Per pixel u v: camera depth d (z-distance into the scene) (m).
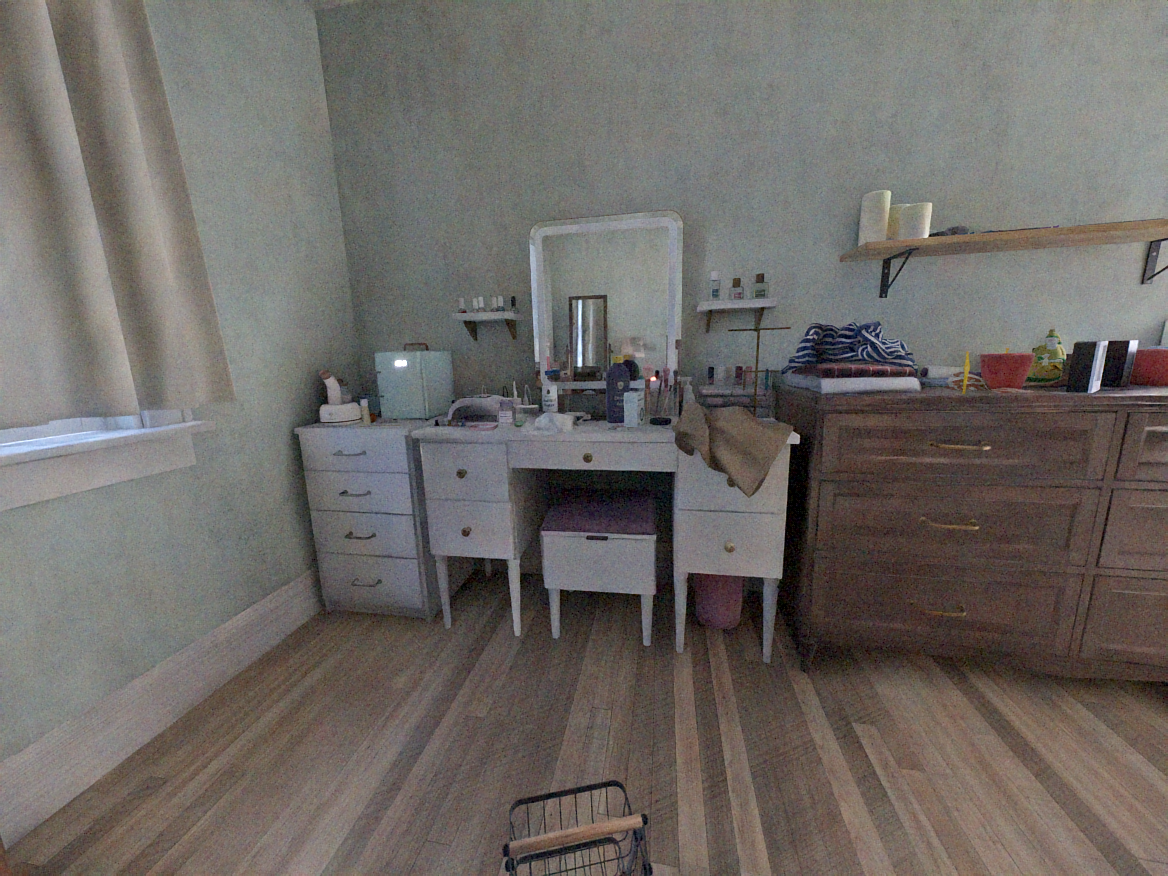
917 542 1.191
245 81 1.429
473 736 1.147
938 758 1.057
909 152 1.427
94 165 0.988
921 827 0.910
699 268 1.612
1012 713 1.180
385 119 1.732
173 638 1.233
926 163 1.424
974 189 1.413
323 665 1.428
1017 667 1.207
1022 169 1.381
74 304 0.931
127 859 0.896
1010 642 1.193
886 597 1.234
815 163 1.482
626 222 1.570
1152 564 1.095
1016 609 1.175
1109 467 1.075
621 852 0.876
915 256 1.459
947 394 1.122
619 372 1.442
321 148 1.739
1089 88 1.317
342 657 1.462
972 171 1.405
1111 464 1.073
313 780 1.043
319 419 1.735
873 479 1.183
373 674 1.380
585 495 1.653
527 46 1.585
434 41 1.643
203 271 1.171
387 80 1.702
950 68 1.368
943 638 1.224
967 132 1.389
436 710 1.233
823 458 1.195
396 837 0.915
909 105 1.404
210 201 1.320
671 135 1.549
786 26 1.427
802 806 0.954
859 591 1.245
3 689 0.924
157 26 1.188
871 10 1.379
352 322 1.913
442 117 1.688
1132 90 1.300
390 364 1.598
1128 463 1.065
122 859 0.897
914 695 1.244
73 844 0.929
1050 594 1.157
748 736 1.125
